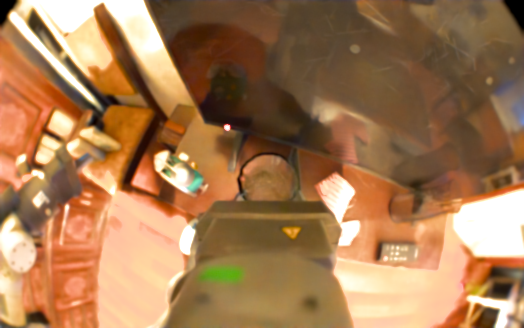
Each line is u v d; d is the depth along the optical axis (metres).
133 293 0.834
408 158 0.229
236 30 0.135
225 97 0.266
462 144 0.123
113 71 0.404
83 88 0.516
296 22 0.111
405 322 0.696
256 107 0.271
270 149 0.417
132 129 0.617
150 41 0.365
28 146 0.264
